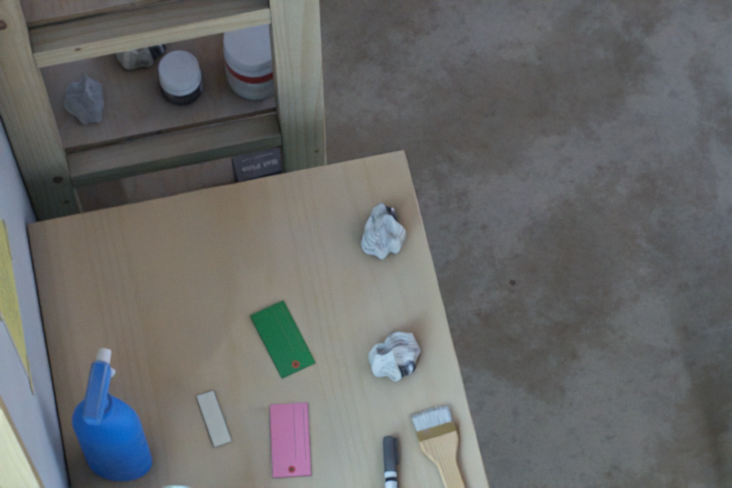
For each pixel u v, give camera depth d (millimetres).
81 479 2722
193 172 3385
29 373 2448
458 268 3817
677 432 3691
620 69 3979
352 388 2771
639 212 3861
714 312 3782
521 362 3744
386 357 2747
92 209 3360
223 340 2798
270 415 2754
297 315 2812
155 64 3055
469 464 2729
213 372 2780
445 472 2716
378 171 2897
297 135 3037
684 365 3741
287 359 2785
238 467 2728
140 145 3020
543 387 3726
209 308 2817
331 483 2719
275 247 2852
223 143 3021
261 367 2783
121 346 2795
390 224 2827
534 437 3689
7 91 2742
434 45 4001
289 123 2997
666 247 3833
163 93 3016
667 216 3857
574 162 3902
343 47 4000
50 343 2797
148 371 2781
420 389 2770
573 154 3908
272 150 3317
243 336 2800
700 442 3684
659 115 3940
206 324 2807
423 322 2808
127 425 2559
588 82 3968
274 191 2885
